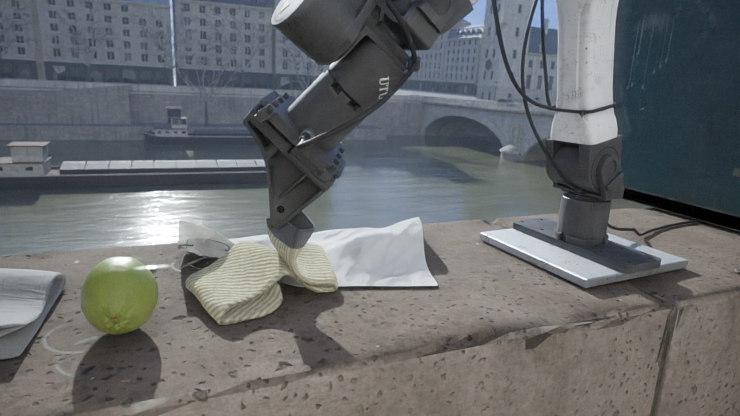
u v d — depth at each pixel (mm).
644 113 999
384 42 444
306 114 459
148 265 583
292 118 466
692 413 628
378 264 590
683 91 924
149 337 431
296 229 494
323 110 454
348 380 409
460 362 452
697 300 580
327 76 454
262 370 404
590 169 619
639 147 1013
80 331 434
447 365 447
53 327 439
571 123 624
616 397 557
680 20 922
